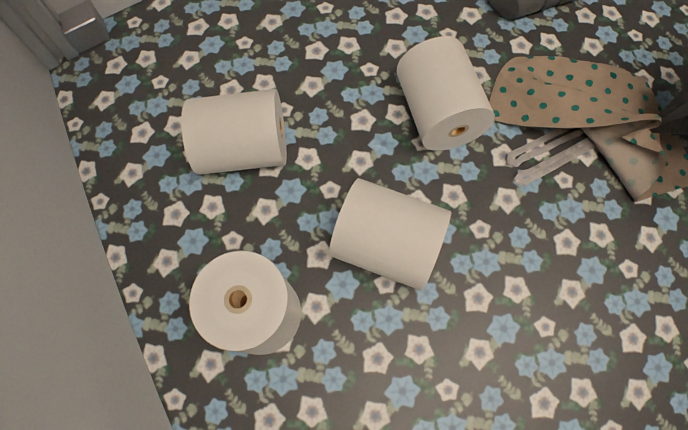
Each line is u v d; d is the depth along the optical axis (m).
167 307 0.379
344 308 0.378
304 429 0.345
